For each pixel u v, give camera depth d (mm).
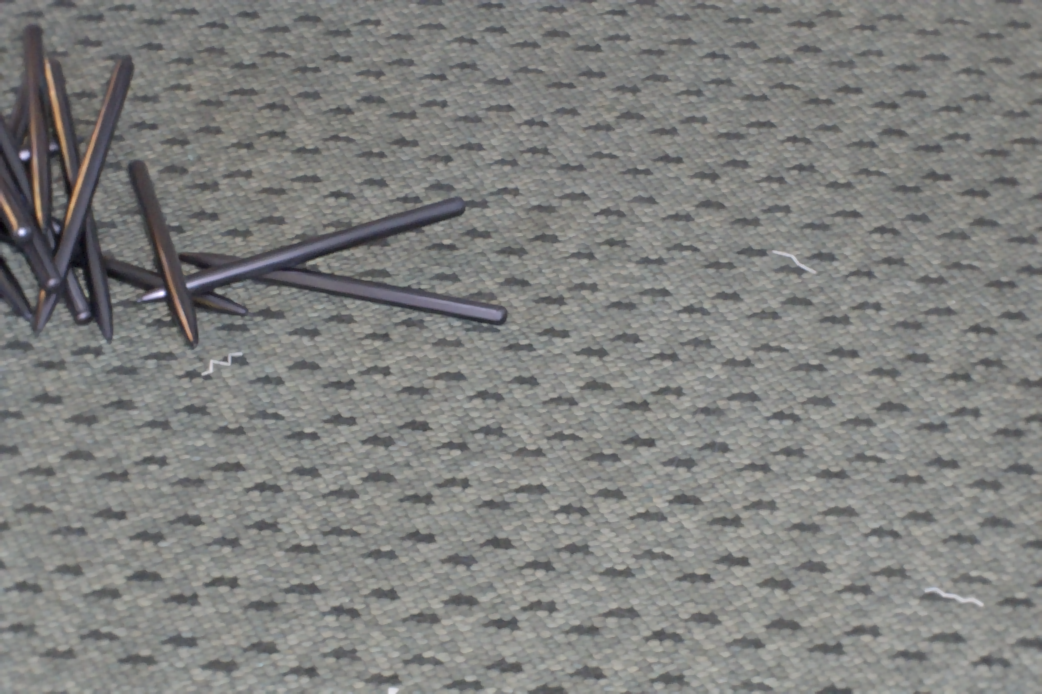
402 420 852
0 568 802
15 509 821
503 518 819
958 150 961
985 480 833
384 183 945
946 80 994
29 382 865
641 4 1031
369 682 769
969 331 886
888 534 815
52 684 767
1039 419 854
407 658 776
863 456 841
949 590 797
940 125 973
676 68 999
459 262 912
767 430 850
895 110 979
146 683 768
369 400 859
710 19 1023
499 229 926
